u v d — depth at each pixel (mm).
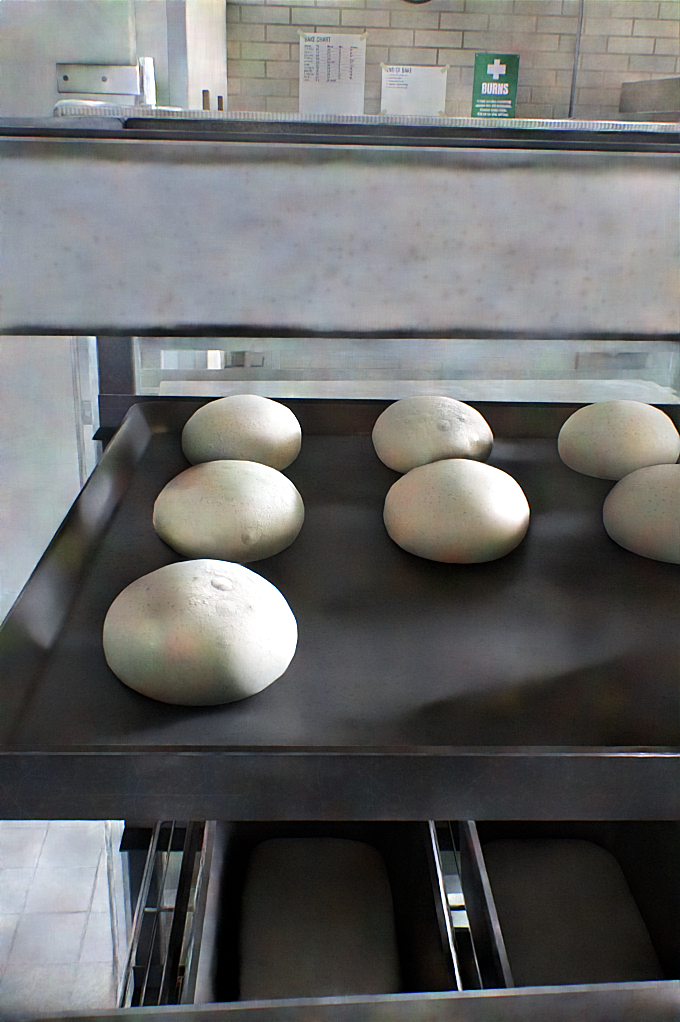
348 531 518
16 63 2140
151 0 2202
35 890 2402
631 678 388
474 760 305
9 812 306
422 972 563
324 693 372
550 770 307
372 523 529
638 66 4753
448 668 391
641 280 140
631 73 4762
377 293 137
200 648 345
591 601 450
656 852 641
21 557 2543
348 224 134
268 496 466
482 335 143
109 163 129
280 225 133
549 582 467
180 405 674
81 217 131
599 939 610
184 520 462
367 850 687
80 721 351
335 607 438
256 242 134
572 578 472
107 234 132
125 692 369
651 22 4688
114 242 132
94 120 545
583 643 413
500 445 662
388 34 4630
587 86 4769
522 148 220
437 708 365
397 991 576
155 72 2254
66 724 349
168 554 485
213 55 3433
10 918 2317
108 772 302
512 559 490
